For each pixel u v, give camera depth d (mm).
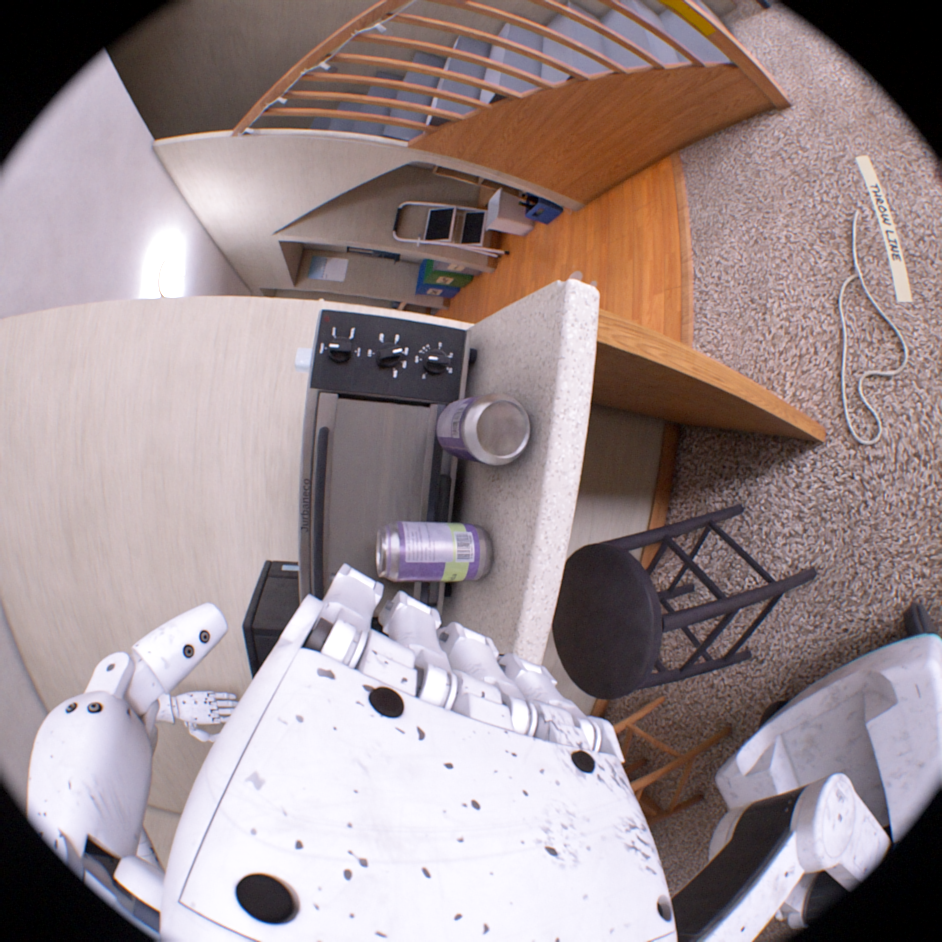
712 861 211
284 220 1978
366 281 3766
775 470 810
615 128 971
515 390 382
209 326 656
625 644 553
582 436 319
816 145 418
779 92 387
